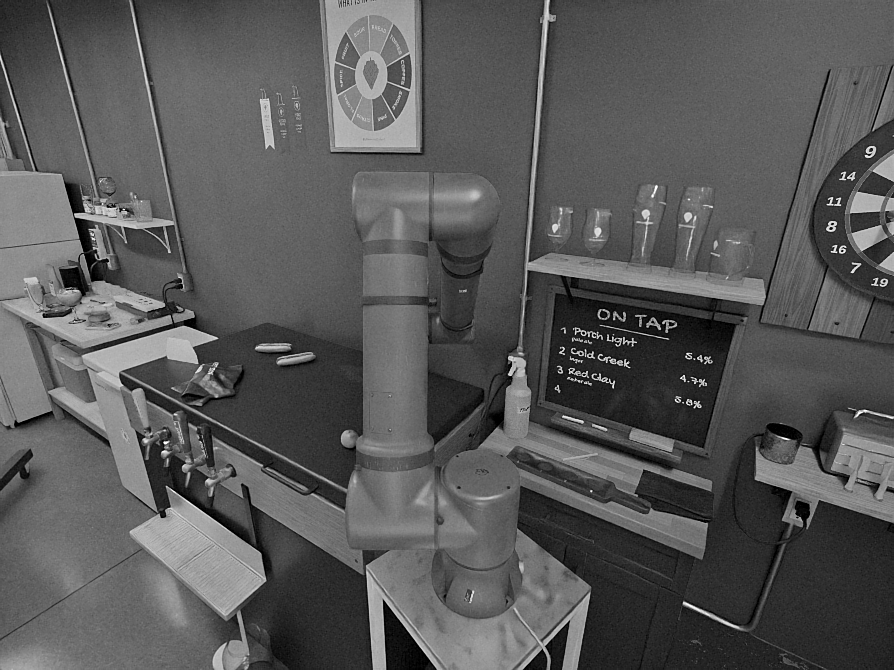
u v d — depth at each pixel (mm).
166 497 1795
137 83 2355
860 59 934
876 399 1086
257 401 1484
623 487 1320
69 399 2984
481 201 840
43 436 3002
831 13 937
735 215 1129
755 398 1227
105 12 2322
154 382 1595
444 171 1535
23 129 3279
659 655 1297
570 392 1516
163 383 1589
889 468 976
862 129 953
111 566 2071
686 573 1175
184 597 1932
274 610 1546
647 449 1358
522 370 1479
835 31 942
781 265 1097
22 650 1717
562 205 1354
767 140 1053
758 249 1124
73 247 3147
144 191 2640
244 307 2435
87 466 2724
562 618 902
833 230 1013
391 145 1612
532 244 1442
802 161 1031
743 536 1355
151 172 2538
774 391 1198
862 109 944
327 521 1172
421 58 1455
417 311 858
